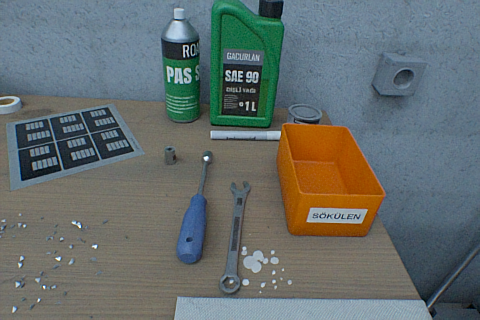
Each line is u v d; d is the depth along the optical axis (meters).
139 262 0.343
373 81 0.655
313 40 0.607
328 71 0.646
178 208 0.415
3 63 0.619
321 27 0.593
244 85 0.546
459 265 0.941
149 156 0.504
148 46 0.606
